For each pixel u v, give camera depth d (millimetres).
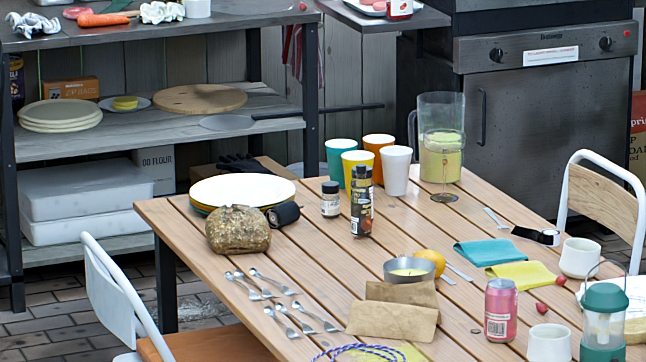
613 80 6297
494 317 3759
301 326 3839
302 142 6702
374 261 4196
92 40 5574
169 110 6079
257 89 6360
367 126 6805
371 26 5852
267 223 4258
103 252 4063
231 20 5772
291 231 4363
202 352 4280
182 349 4294
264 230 4214
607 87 6294
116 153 6381
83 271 6092
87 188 5882
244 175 4601
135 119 5994
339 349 3732
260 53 6419
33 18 5581
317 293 4008
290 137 6673
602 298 3611
